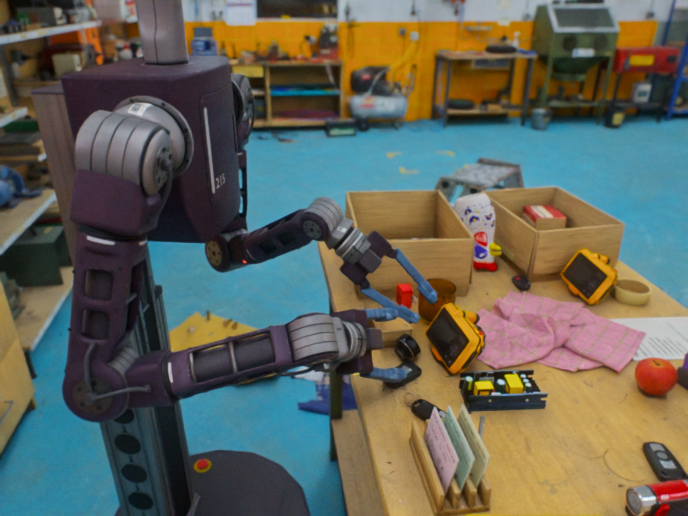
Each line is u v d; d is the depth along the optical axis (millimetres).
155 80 739
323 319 753
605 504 750
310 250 3461
